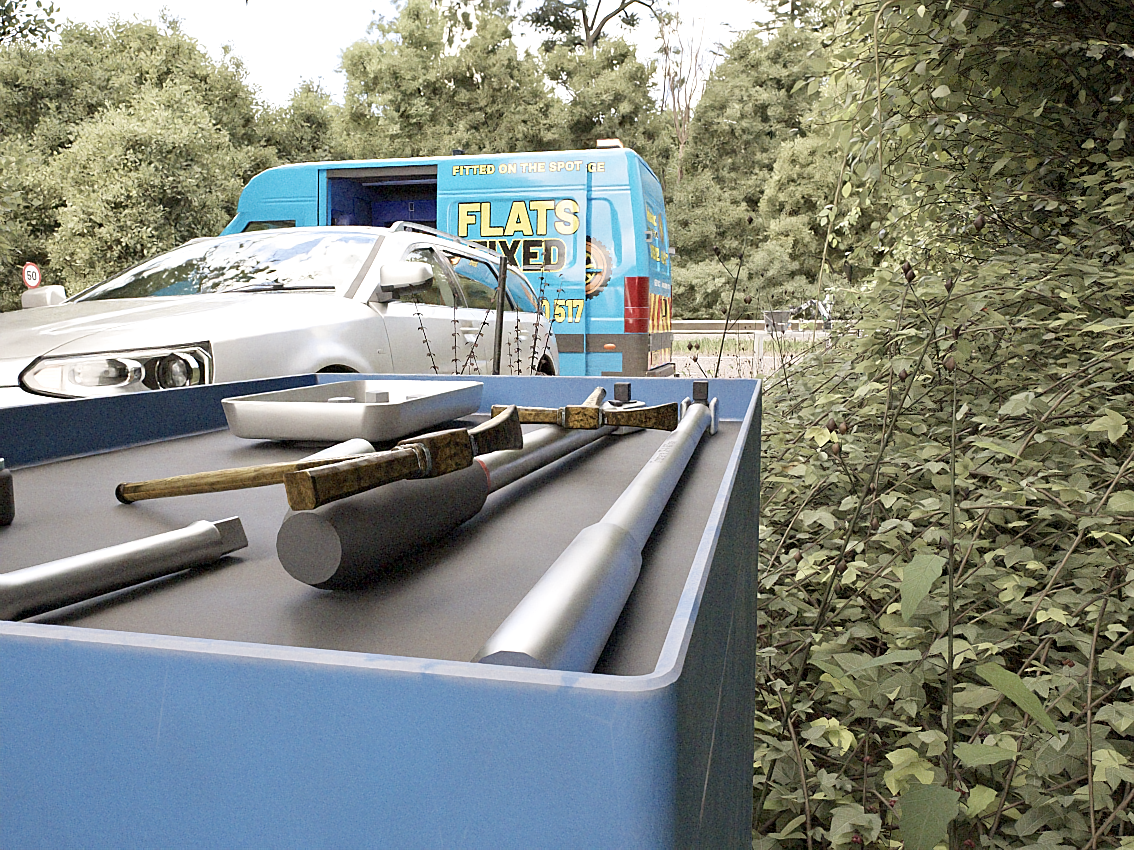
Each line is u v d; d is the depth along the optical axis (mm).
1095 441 1283
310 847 143
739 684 401
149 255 34092
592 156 8140
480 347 4679
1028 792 918
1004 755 728
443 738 135
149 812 149
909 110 3139
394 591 304
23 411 565
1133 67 3196
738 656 380
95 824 152
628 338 8158
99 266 34420
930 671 1187
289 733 141
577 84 36715
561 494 476
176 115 36257
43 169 36673
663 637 260
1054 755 979
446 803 136
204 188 35763
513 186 8201
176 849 149
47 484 506
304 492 271
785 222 33158
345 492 277
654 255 8686
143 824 149
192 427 729
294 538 288
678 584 312
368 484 283
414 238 4505
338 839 141
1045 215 3349
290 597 298
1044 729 985
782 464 1589
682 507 442
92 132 37094
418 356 3863
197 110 36407
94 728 150
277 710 141
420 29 34993
